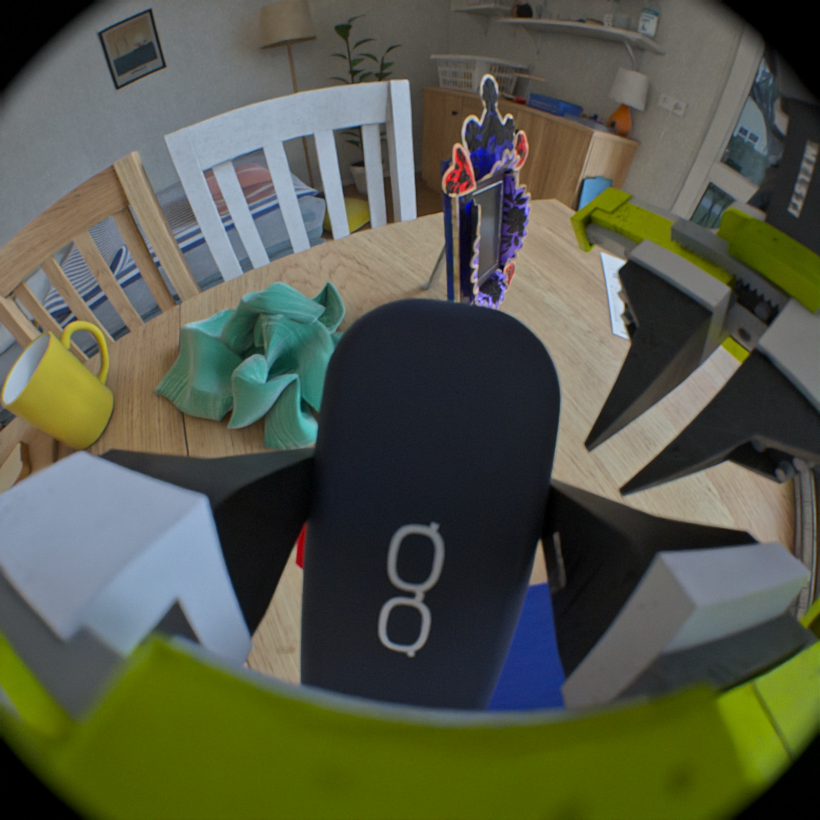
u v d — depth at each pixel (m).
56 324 0.353
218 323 0.260
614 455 0.206
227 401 0.200
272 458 0.071
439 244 0.333
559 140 0.947
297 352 0.219
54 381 0.152
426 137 1.679
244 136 0.325
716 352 0.265
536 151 1.085
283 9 0.667
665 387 0.086
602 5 0.461
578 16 0.593
